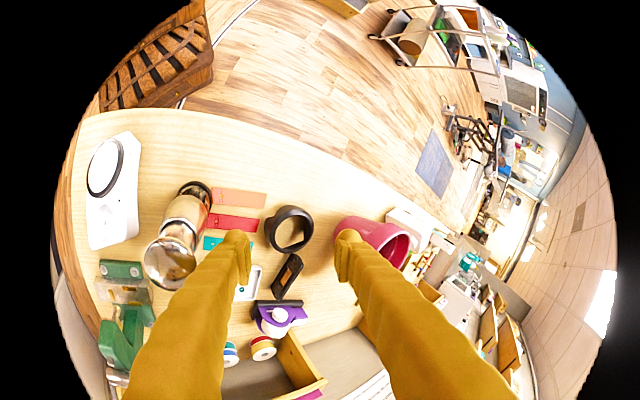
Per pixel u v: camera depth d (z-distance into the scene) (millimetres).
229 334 355
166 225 100
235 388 349
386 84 951
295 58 577
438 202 2527
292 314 382
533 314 1568
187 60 170
